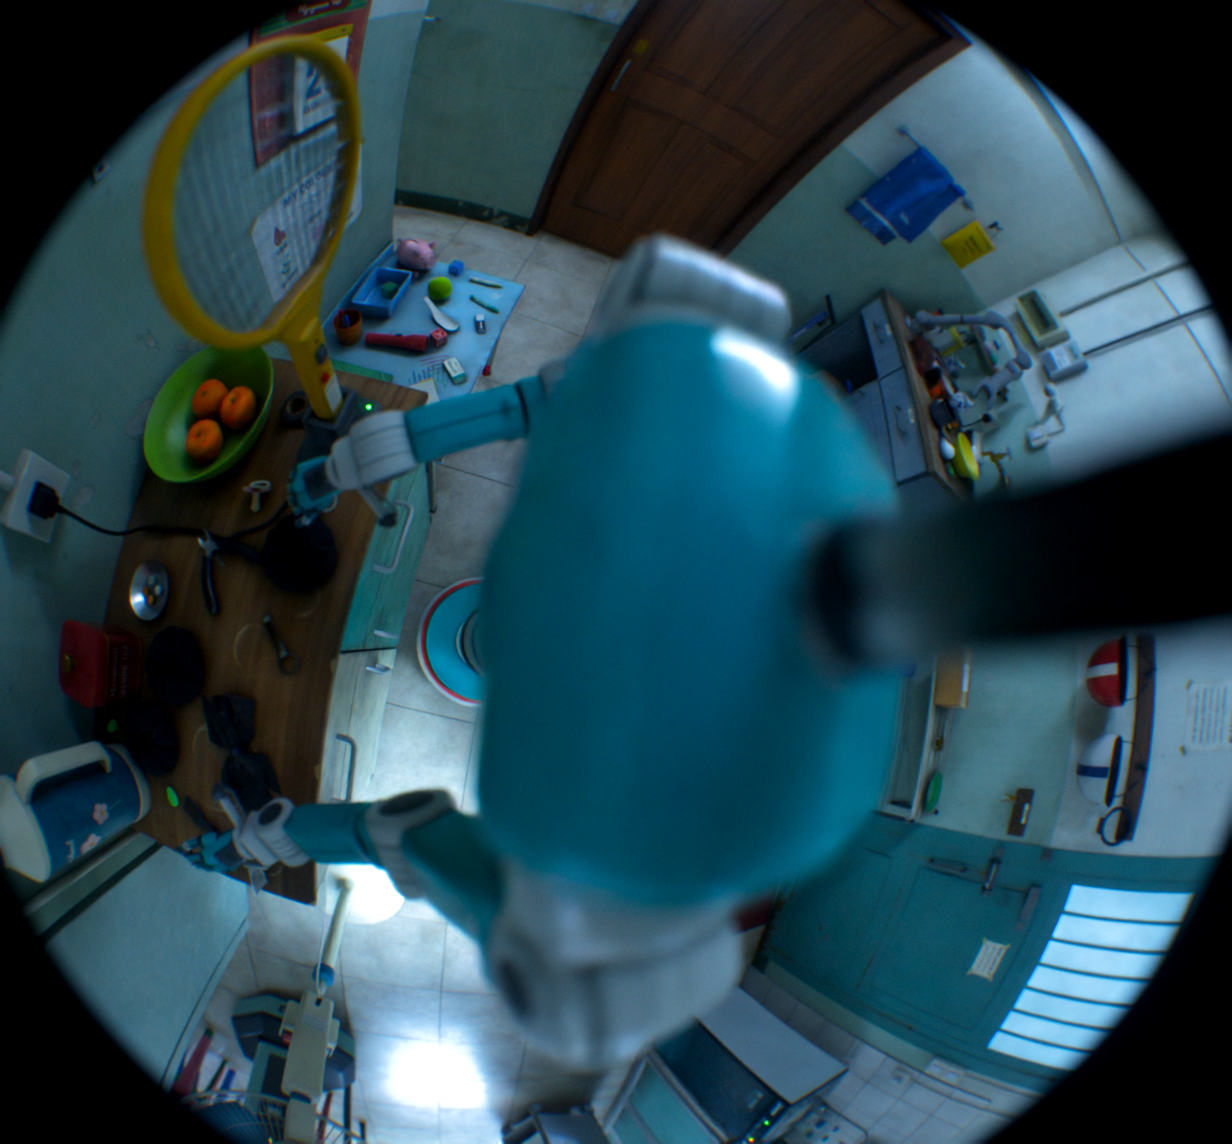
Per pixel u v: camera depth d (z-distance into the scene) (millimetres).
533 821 80
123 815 202
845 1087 582
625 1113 910
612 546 81
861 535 65
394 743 1106
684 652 75
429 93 644
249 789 333
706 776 73
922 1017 603
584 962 92
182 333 285
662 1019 84
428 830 229
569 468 96
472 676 1092
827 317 1527
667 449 85
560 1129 733
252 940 710
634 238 1548
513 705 93
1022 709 890
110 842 210
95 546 242
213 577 376
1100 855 381
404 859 233
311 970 780
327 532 427
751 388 91
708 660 75
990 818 856
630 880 69
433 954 998
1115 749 415
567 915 92
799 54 378
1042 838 627
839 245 1202
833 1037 842
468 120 829
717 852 71
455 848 199
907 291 1271
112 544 280
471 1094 818
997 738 952
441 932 1032
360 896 910
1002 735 937
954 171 547
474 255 1399
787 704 79
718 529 79
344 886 868
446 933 1038
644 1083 988
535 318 1476
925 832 1079
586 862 72
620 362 98
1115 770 381
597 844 72
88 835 121
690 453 84
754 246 1377
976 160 430
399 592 901
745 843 73
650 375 92
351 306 762
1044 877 546
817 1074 603
